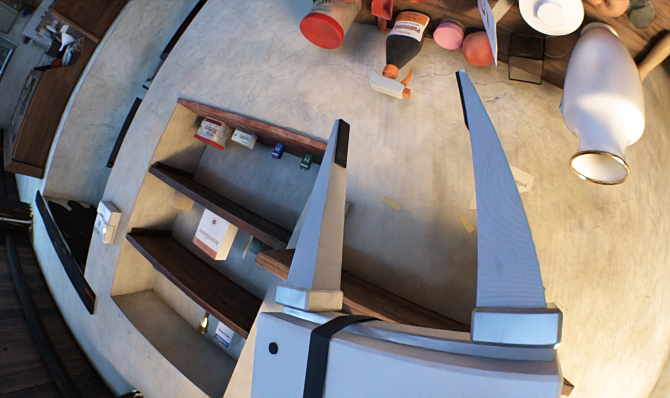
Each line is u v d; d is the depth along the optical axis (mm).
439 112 543
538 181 469
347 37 630
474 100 94
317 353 92
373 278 528
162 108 770
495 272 70
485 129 88
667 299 299
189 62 775
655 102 369
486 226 77
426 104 553
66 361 640
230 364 767
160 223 881
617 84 196
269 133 657
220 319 605
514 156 490
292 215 828
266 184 867
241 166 904
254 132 735
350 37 627
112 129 1446
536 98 488
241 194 886
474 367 57
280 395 100
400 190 541
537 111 485
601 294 386
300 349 100
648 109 379
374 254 535
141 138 776
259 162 887
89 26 1003
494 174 81
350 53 619
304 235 142
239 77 697
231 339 657
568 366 380
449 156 526
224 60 728
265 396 106
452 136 530
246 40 719
